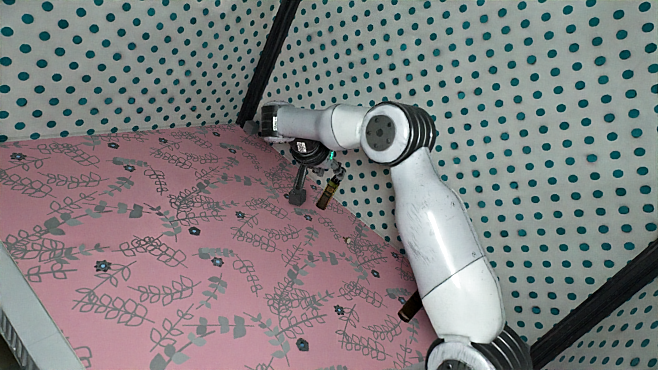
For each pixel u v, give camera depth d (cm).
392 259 79.2
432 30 70.6
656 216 57.8
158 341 43.2
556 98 62.0
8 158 55.2
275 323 52.5
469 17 66.8
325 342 53.7
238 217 67.8
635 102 56.7
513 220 69.0
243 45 83.7
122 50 62.9
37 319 39.7
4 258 43.3
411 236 33.7
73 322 40.7
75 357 38.6
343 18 79.9
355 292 65.4
